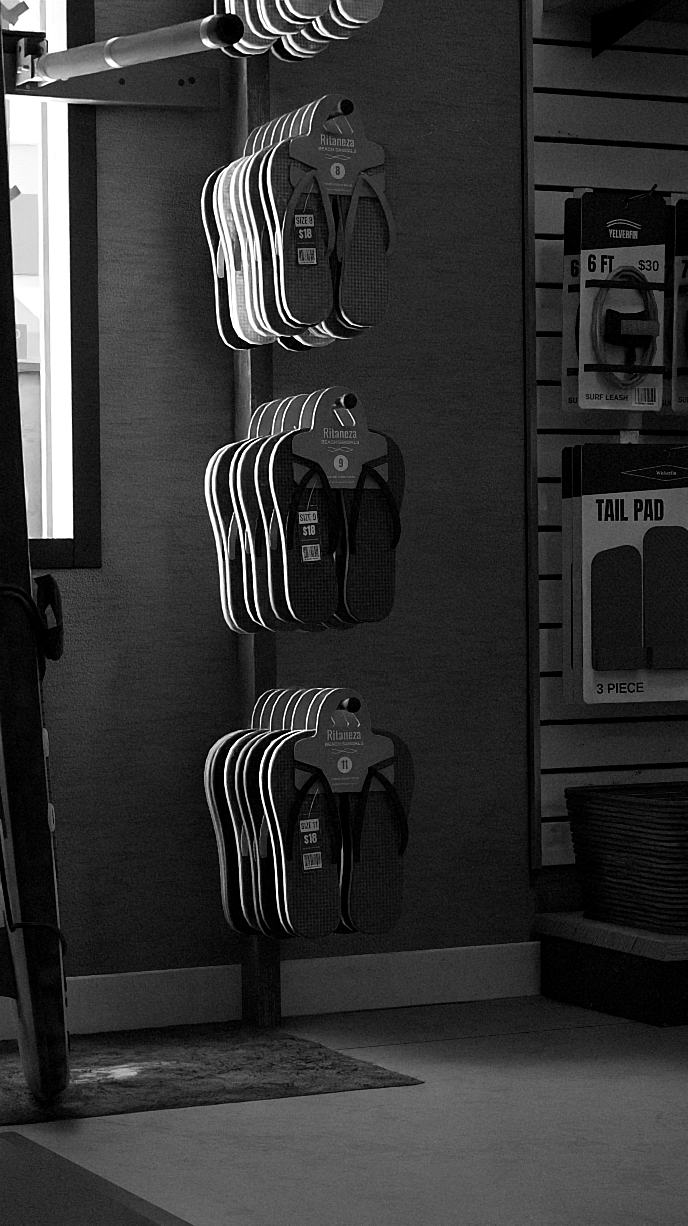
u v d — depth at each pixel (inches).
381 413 173.92
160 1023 167.46
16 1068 153.94
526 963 177.89
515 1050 158.53
